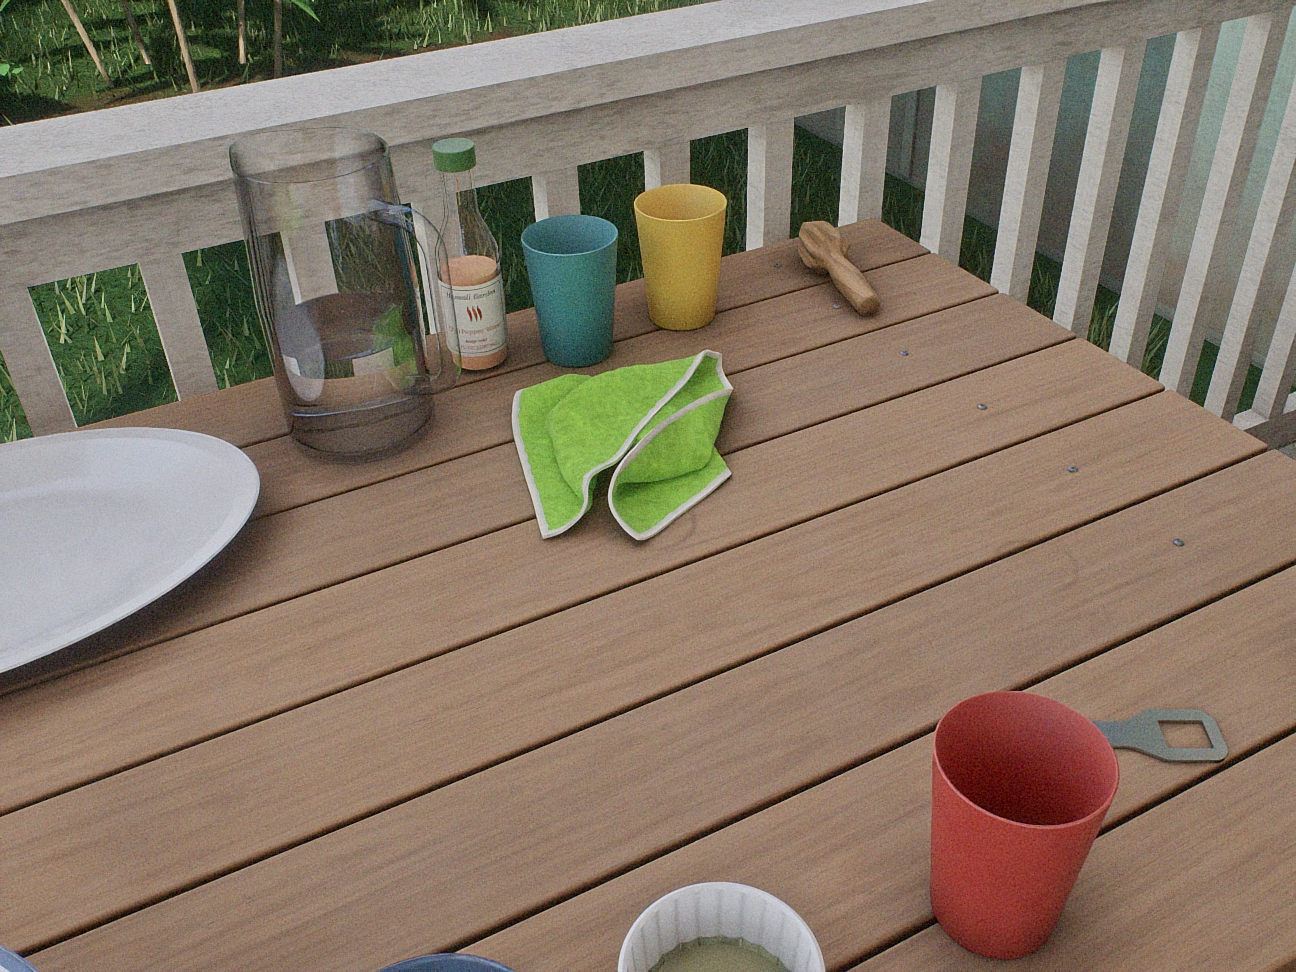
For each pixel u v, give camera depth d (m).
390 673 0.760
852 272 1.120
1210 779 0.668
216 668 0.763
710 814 0.659
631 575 0.823
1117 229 2.711
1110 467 0.907
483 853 0.643
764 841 0.644
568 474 0.891
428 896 0.623
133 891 0.631
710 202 1.083
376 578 0.829
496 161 1.132
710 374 1.027
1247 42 1.567
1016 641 0.760
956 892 0.567
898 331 1.084
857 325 1.095
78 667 0.770
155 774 0.694
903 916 0.604
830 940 0.595
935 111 1.391
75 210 0.982
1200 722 0.700
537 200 1.203
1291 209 1.748
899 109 3.260
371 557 0.848
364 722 0.722
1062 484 0.891
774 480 0.907
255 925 0.612
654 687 0.737
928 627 0.773
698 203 1.091
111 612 0.769
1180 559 0.819
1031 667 0.741
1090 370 1.020
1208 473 0.903
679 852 0.640
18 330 1.010
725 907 0.573
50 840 0.659
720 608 0.793
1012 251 1.527
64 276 1.004
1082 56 2.655
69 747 0.713
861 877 0.624
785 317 1.111
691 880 0.625
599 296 1.011
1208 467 0.903
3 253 0.973
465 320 1.014
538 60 1.100
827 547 0.841
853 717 0.713
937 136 1.400
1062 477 0.898
